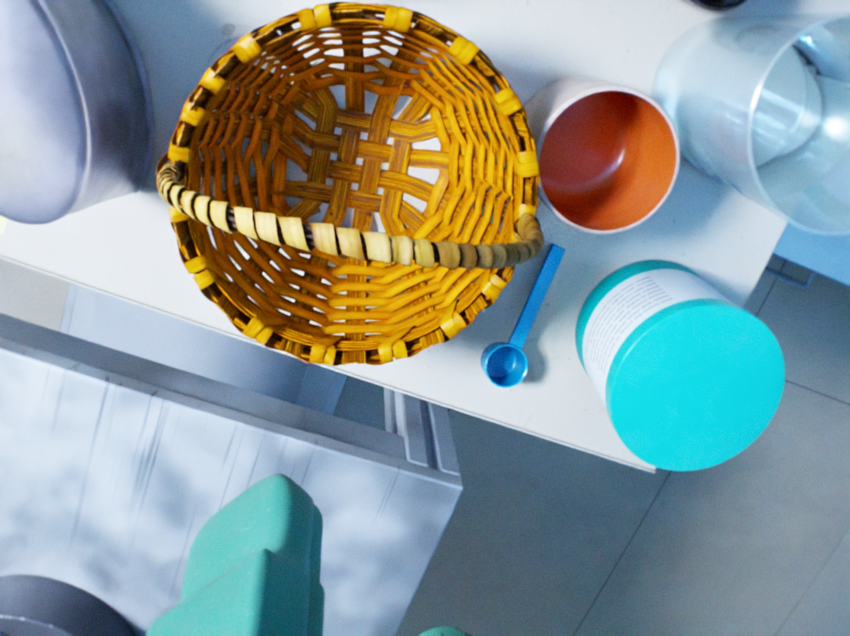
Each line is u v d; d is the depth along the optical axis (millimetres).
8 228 498
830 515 1702
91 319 1208
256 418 529
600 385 478
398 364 542
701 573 1740
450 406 555
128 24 459
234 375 1248
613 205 472
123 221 500
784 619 1805
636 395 446
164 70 469
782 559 1739
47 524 538
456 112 485
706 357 440
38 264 508
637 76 481
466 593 1728
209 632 120
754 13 469
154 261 510
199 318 525
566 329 538
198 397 531
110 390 504
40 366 497
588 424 564
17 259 506
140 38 462
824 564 1754
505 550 1691
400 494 539
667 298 455
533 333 538
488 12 465
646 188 453
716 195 509
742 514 1687
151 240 505
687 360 440
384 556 557
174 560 552
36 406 506
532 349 542
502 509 1653
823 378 1578
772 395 450
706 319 432
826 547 1734
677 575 1738
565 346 542
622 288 494
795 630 1820
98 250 506
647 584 1743
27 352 501
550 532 1679
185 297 519
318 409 1387
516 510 1656
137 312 1206
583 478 1635
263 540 138
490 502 1646
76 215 497
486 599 1736
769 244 522
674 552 1714
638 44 474
